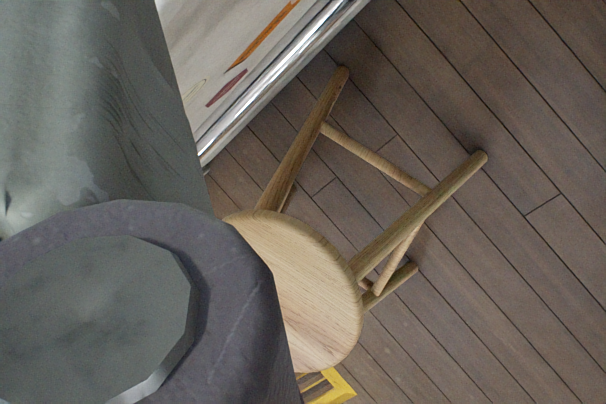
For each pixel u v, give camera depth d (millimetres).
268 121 1667
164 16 356
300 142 1363
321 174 1669
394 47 1461
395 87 1498
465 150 1493
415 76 1469
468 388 1758
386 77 1497
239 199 1804
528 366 1657
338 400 1958
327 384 1947
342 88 1550
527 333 1620
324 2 483
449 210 1569
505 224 1527
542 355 1629
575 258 1494
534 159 1439
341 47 1510
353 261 1232
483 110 1440
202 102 987
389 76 1493
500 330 1647
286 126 1652
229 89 1074
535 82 1373
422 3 1399
